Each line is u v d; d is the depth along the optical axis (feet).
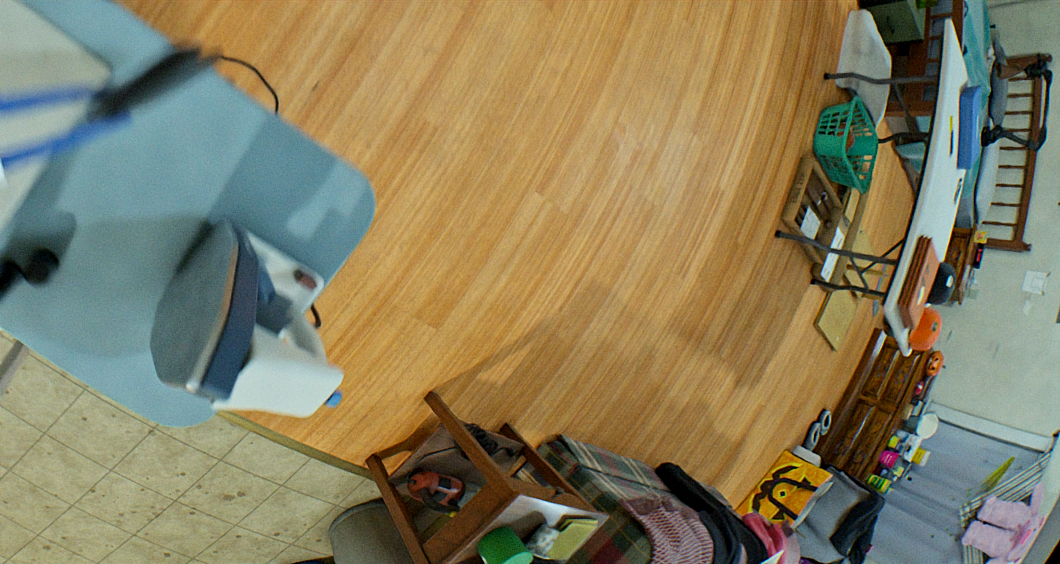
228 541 3.959
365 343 4.307
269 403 1.027
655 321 4.222
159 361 1.112
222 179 1.754
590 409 4.093
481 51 4.654
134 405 1.640
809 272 4.155
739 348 4.069
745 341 4.078
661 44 4.656
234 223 1.735
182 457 4.139
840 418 3.299
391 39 4.669
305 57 4.649
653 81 4.605
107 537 3.960
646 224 4.397
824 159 4.348
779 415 3.765
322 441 4.156
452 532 2.538
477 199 4.479
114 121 1.272
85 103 1.771
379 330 4.323
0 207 1.723
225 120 1.779
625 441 3.979
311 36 4.672
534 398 4.156
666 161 4.486
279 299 1.189
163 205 1.743
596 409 4.088
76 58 1.793
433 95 4.605
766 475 3.509
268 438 4.165
